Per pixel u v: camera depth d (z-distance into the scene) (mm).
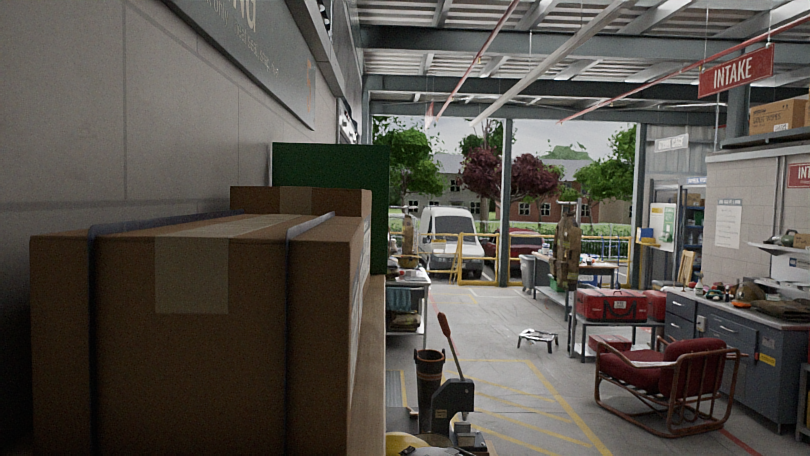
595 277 10143
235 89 904
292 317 349
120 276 342
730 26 6067
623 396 4878
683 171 10773
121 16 514
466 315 8050
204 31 711
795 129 4765
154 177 595
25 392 387
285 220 565
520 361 5846
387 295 5922
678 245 9583
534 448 3819
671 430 3988
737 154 5687
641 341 6805
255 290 347
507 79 8081
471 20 5994
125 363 345
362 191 789
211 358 348
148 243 341
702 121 10652
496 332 7080
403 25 5664
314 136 1911
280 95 1219
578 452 3776
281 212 781
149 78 577
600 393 4939
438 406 1839
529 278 9820
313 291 349
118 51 509
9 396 370
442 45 5753
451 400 1839
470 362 5769
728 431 4185
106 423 347
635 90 6978
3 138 359
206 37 738
